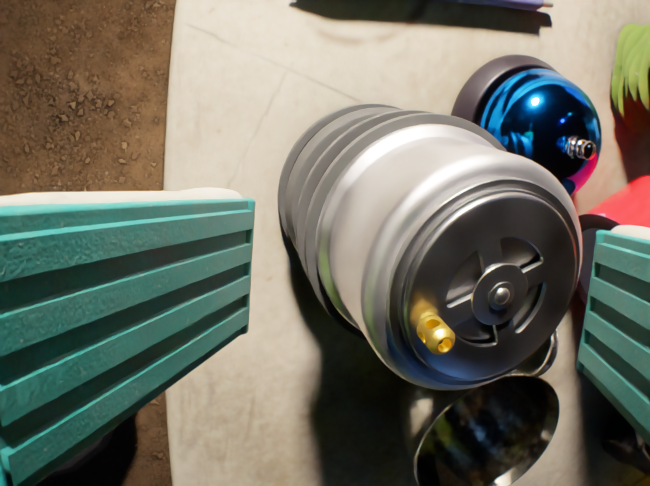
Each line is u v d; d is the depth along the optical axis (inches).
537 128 7.92
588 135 8.07
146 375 2.04
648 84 8.91
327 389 10.66
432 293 4.89
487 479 9.61
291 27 8.16
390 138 6.17
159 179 36.38
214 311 2.74
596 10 9.42
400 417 9.53
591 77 9.89
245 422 10.43
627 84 9.40
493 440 10.37
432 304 4.93
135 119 34.55
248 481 11.00
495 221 4.81
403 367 5.39
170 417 10.17
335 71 8.59
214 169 8.62
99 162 34.82
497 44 9.14
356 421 11.16
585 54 9.68
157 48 33.35
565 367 12.44
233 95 8.30
